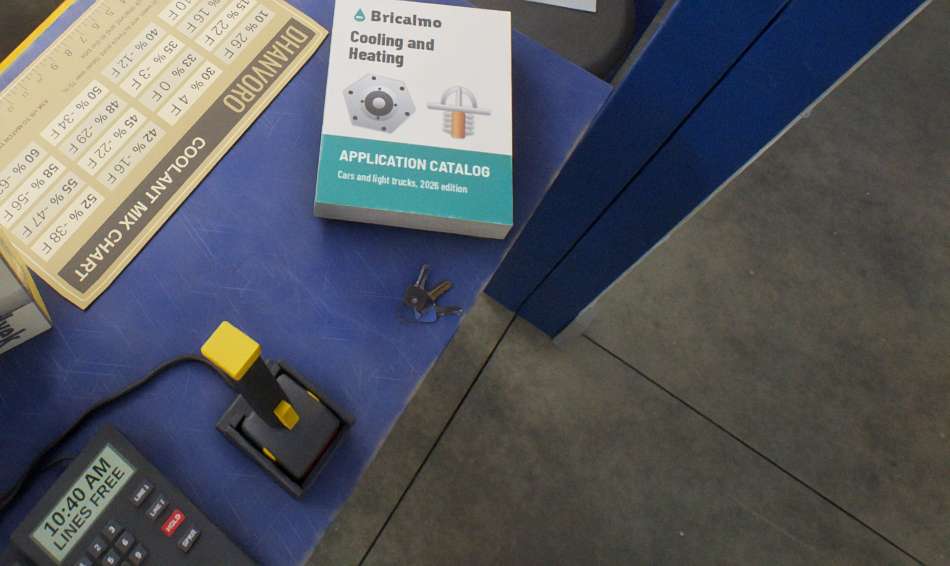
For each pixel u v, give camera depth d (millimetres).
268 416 872
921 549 1782
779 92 1074
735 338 1986
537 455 1874
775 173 2175
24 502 924
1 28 2401
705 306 2021
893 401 1918
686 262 2071
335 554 1789
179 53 1180
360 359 990
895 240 2090
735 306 2020
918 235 2096
